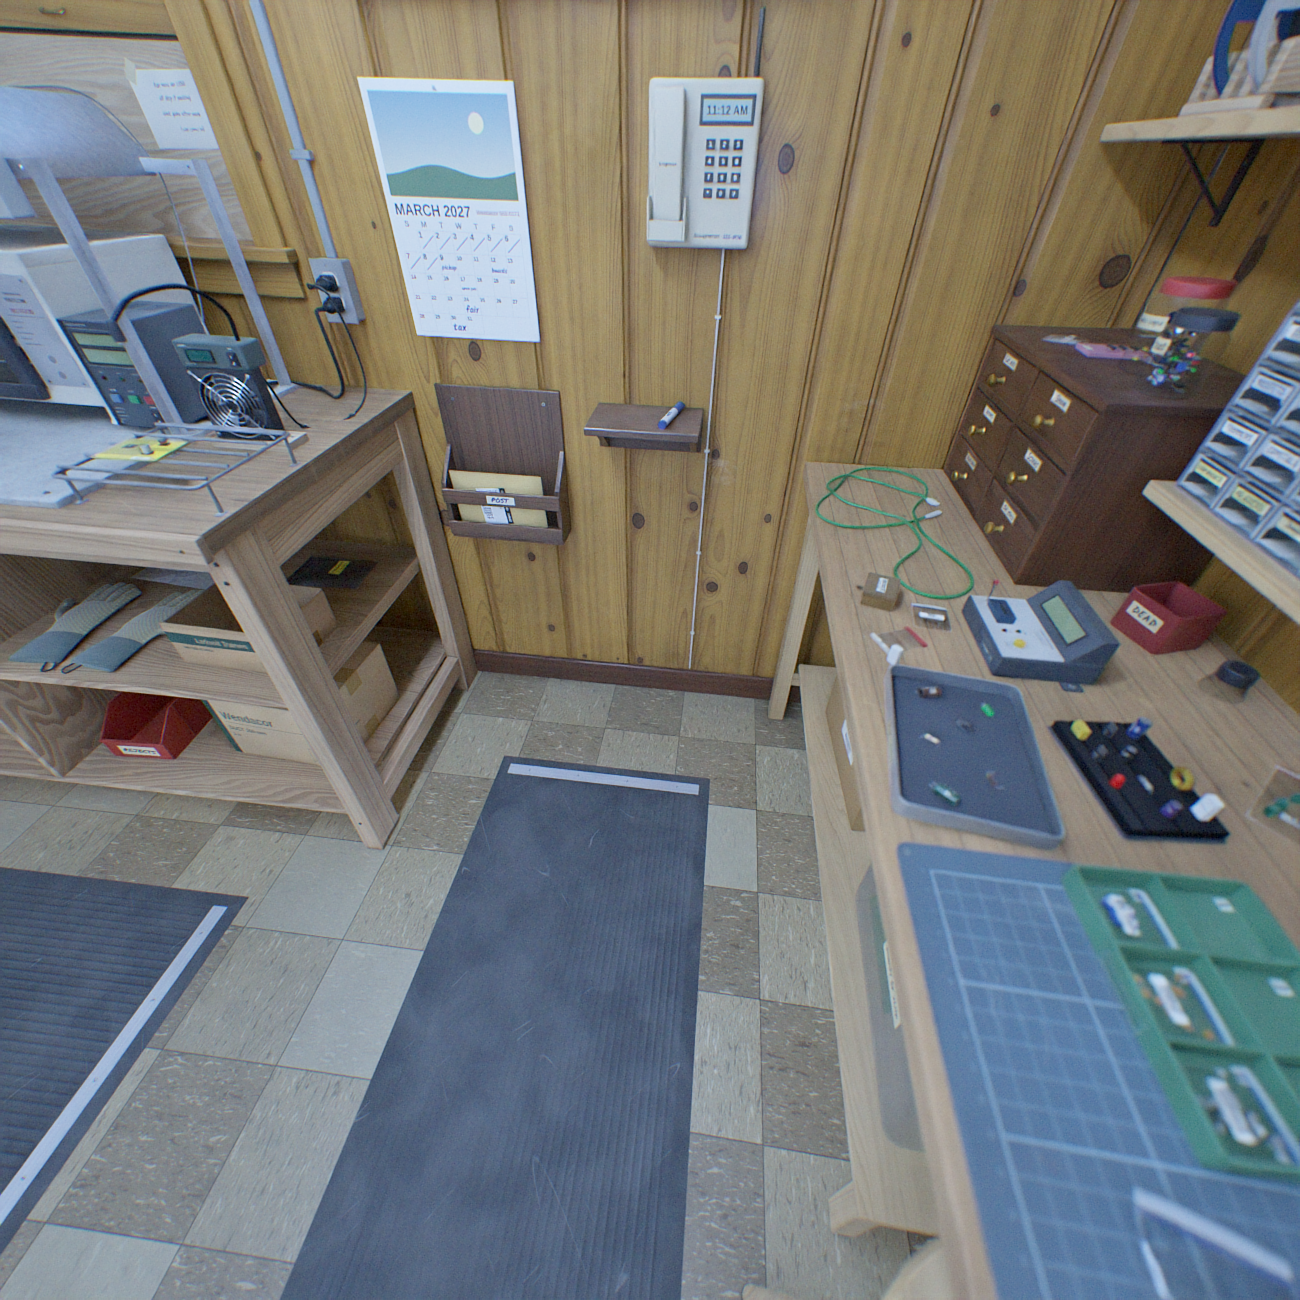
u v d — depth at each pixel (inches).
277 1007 46.67
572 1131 40.87
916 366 47.77
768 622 66.53
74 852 56.65
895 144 39.54
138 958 49.23
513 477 55.31
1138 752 26.51
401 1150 40.05
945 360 47.25
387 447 51.47
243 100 42.61
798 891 54.42
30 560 51.40
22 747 58.35
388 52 39.93
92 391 42.39
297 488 40.65
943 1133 16.58
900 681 30.43
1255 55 27.90
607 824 59.34
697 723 70.33
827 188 41.38
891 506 46.26
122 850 56.83
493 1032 45.29
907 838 23.61
